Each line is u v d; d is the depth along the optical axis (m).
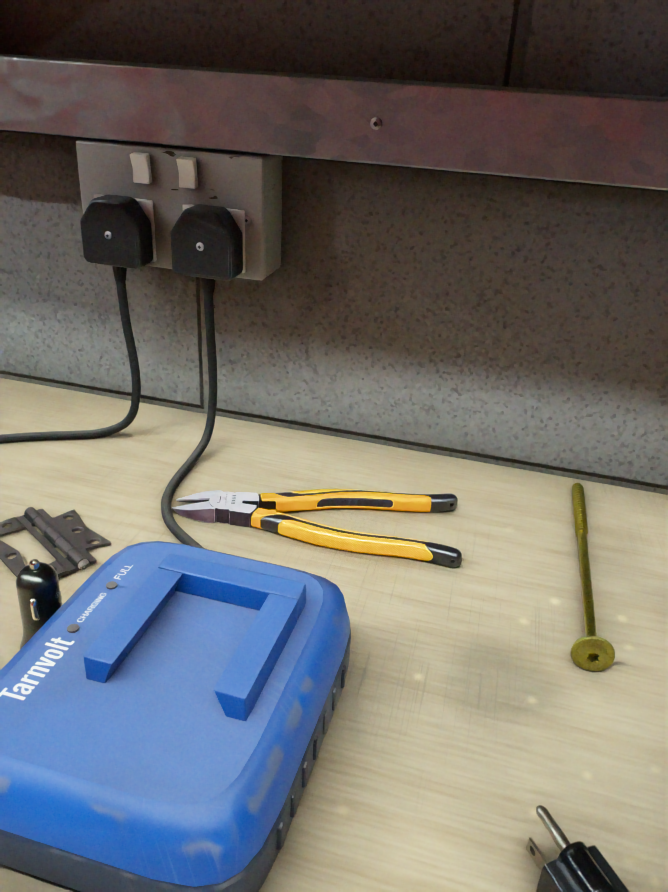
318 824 0.331
